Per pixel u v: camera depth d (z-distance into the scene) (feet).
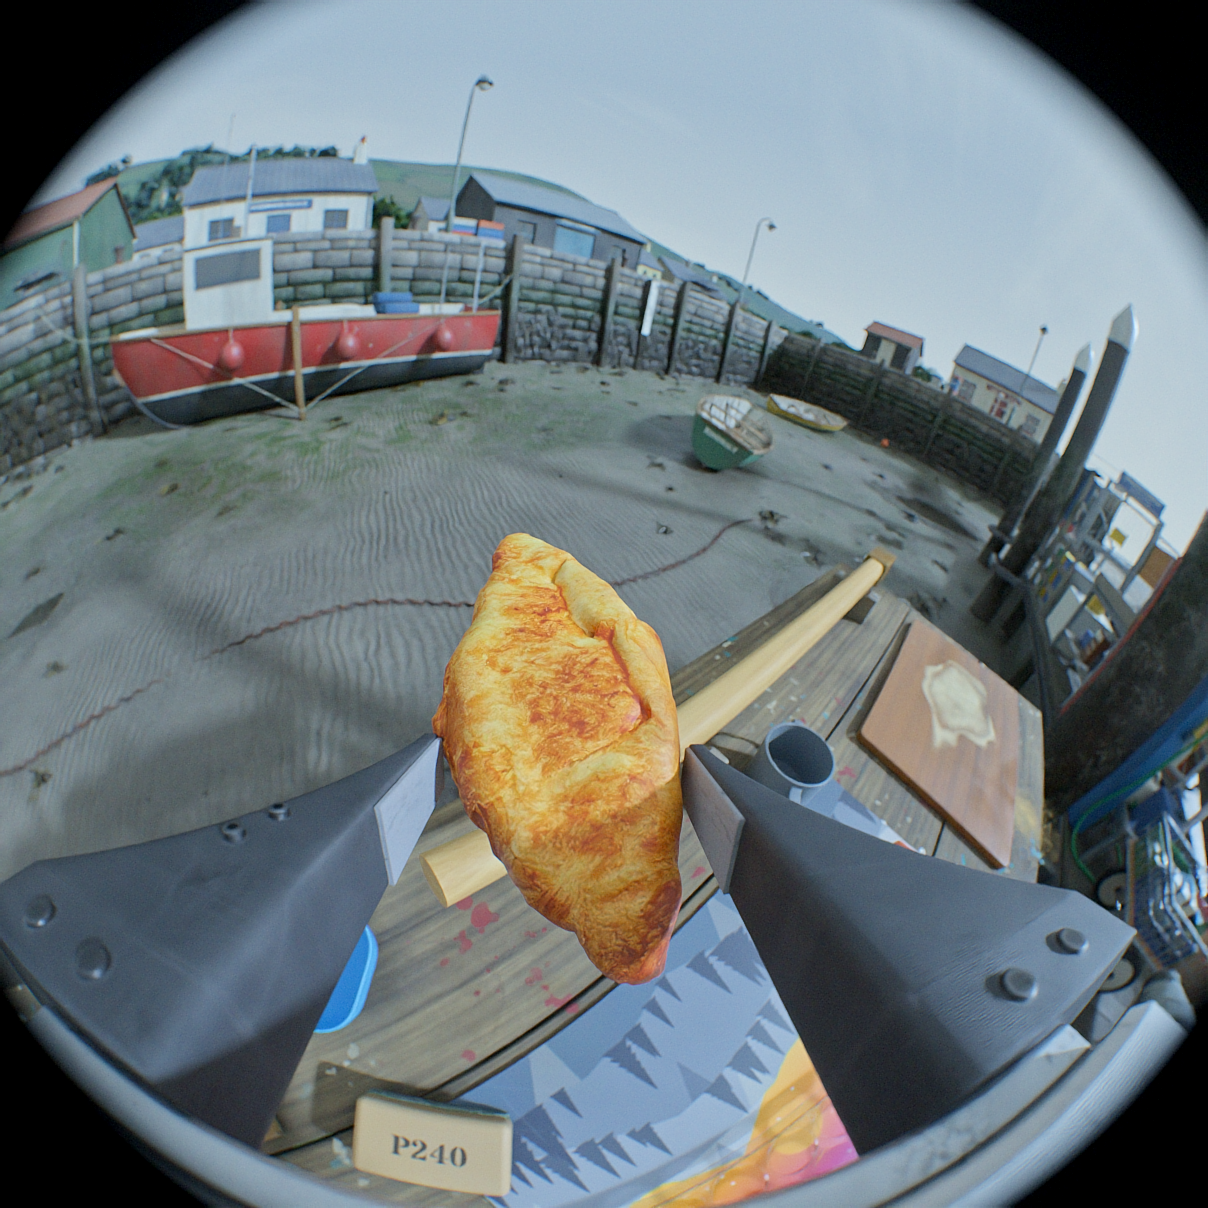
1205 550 1.670
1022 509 19.861
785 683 1.820
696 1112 0.550
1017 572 14.102
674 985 0.826
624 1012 0.758
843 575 2.390
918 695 1.845
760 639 2.043
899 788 1.426
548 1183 0.371
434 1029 0.647
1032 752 1.680
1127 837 2.679
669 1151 0.462
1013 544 14.156
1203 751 4.690
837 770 1.469
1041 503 12.391
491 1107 0.515
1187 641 1.953
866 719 1.658
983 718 1.785
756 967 0.873
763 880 0.175
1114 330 6.537
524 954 0.850
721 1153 0.451
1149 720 2.478
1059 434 16.037
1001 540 21.700
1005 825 1.239
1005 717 1.823
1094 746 3.227
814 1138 0.454
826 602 1.870
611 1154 0.452
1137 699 2.653
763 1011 0.771
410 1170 0.299
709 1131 0.505
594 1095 0.578
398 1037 0.605
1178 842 3.138
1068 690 7.227
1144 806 2.822
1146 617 2.716
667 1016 0.758
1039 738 1.785
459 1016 0.689
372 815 0.186
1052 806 3.786
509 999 0.750
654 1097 0.583
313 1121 0.349
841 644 2.145
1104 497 11.281
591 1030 0.712
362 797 0.191
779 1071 0.631
